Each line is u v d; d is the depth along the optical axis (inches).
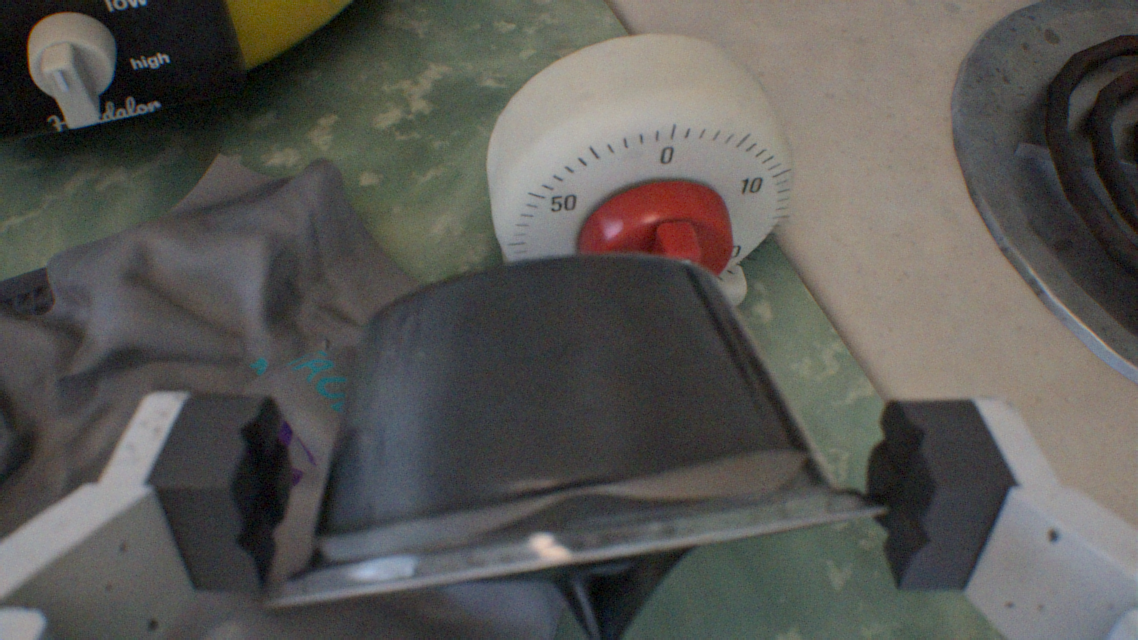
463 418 3.37
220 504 3.62
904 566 3.95
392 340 3.80
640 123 7.93
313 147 11.91
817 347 10.61
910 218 12.07
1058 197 12.44
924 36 14.26
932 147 12.85
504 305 3.60
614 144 8.05
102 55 9.28
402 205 11.44
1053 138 12.56
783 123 12.92
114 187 11.37
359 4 13.58
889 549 4.14
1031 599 3.65
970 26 14.51
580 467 3.18
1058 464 10.14
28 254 10.73
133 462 3.64
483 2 13.74
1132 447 10.31
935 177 12.52
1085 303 11.25
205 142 11.87
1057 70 14.01
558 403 3.33
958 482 3.64
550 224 8.84
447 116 12.34
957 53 14.09
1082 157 12.68
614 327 3.54
